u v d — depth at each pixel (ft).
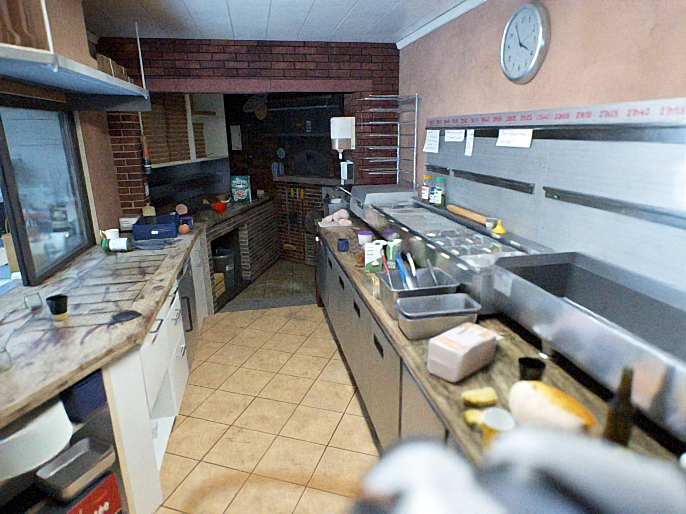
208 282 13.490
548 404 3.765
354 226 12.362
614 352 3.896
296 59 12.212
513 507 1.081
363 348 7.983
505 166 7.723
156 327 7.149
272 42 11.971
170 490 7.039
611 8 5.265
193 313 10.837
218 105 17.578
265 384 9.936
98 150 10.872
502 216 7.931
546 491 1.033
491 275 5.899
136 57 11.455
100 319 6.300
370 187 12.862
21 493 5.314
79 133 9.883
